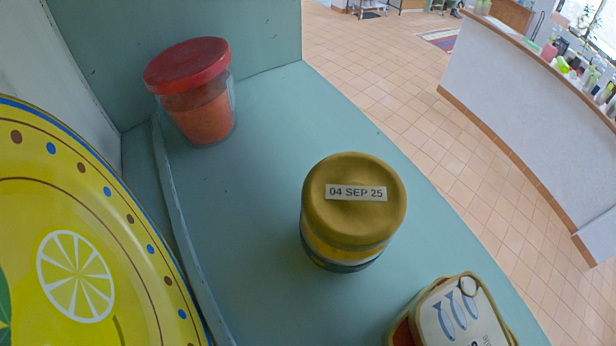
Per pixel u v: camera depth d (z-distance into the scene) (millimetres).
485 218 1530
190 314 139
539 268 1238
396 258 180
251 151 243
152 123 260
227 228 196
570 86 1051
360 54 2800
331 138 252
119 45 190
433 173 1777
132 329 94
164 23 205
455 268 170
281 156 239
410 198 211
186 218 200
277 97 292
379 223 125
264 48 298
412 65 2702
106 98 220
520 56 1377
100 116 213
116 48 190
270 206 208
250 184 221
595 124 968
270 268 177
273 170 230
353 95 2308
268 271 176
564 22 2674
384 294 163
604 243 992
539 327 125
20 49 81
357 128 261
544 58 1184
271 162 235
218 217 201
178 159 238
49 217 79
